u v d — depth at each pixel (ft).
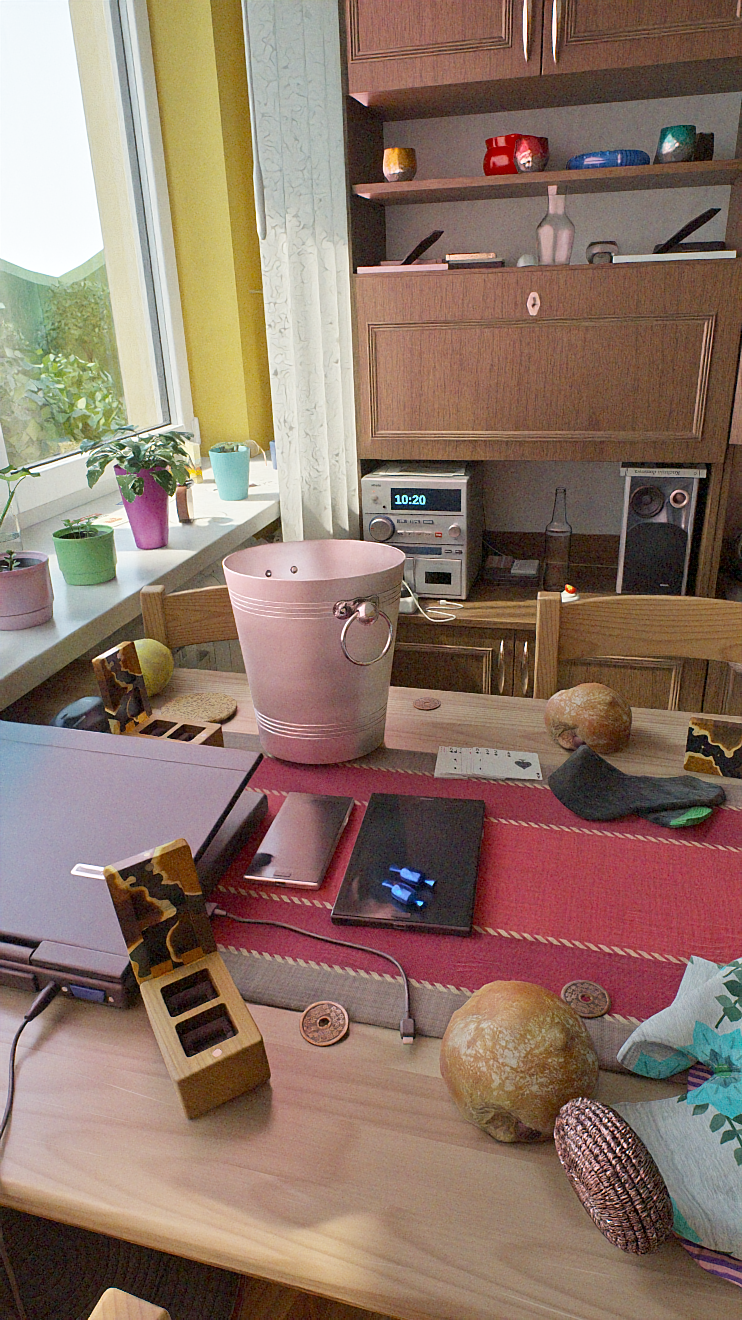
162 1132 1.777
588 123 6.643
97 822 2.505
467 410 6.600
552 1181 1.651
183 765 2.711
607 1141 1.461
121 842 2.424
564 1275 1.494
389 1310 1.496
